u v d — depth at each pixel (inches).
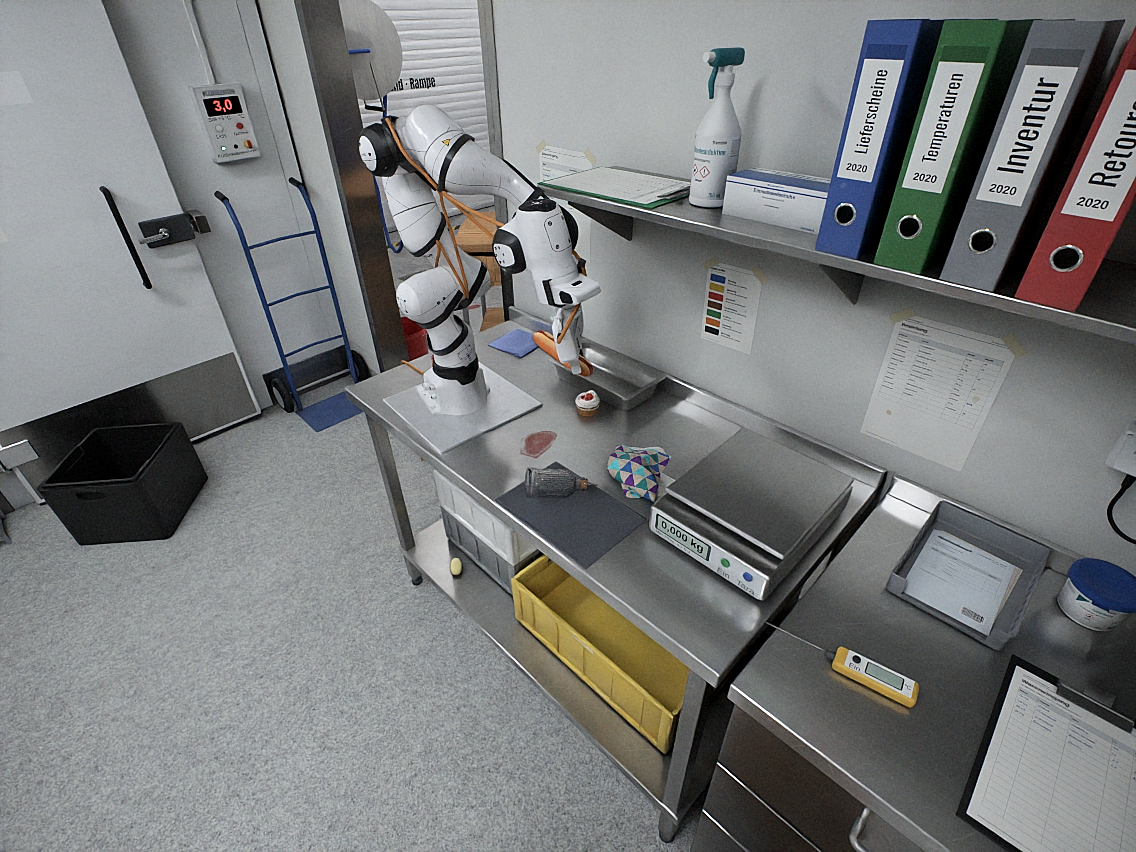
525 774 64.62
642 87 52.65
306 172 112.31
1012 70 30.72
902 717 34.60
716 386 61.37
